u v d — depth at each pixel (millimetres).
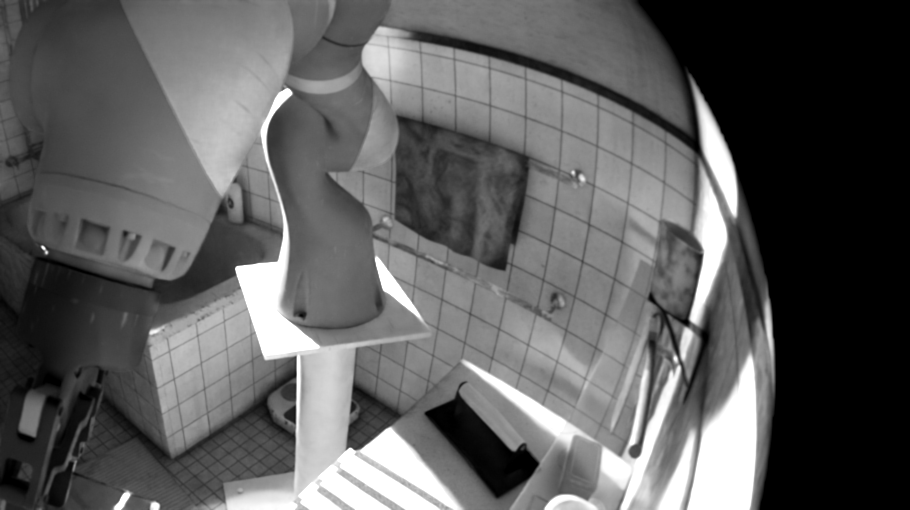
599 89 775
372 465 775
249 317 1862
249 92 257
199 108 249
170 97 243
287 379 2167
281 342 1019
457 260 1452
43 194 273
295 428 1927
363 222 957
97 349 288
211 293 1767
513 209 1122
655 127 676
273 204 2001
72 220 264
